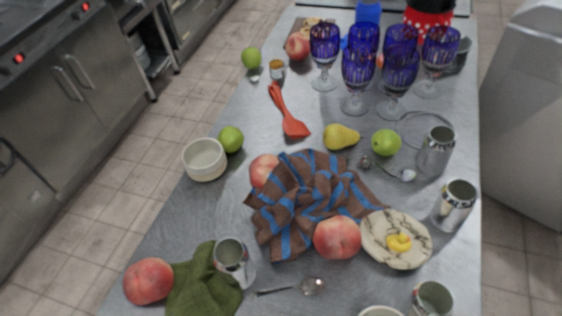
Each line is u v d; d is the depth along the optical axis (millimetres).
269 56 1198
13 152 1555
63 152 1839
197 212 821
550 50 1184
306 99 1038
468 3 1296
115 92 2104
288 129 931
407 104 984
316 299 669
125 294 654
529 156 1462
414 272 683
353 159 877
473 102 964
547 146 1381
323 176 760
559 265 1535
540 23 1157
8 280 1744
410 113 961
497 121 1467
